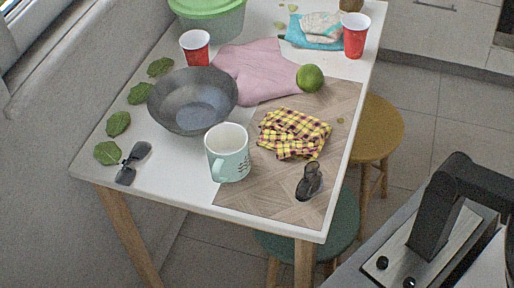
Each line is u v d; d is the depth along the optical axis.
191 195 1.077
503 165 2.032
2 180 0.937
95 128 1.225
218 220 1.928
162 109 1.217
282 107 1.221
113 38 1.236
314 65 1.222
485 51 2.188
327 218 1.024
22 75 0.955
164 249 1.801
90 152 1.172
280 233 1.033
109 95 1.279
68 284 1.244
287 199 1.056
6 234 0.973
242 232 1.888
